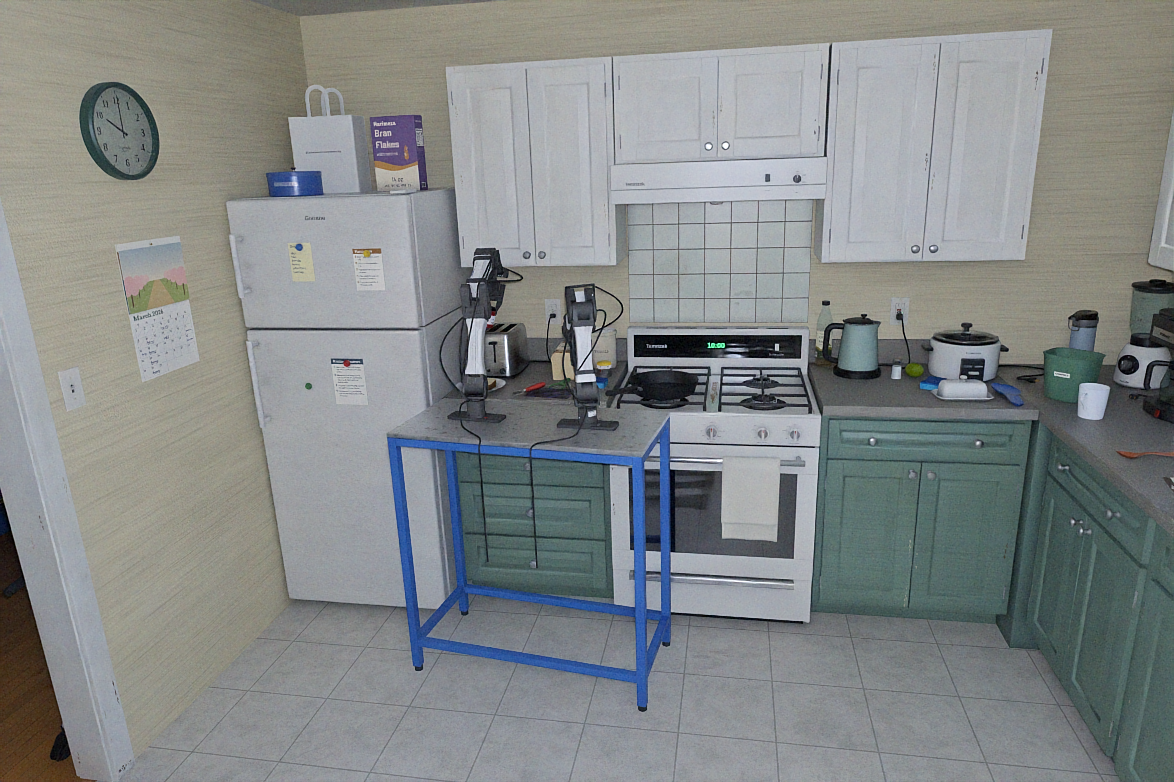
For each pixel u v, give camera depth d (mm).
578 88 2906
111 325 2354
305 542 3206
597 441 2453
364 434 3012
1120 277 3038
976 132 2703
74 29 2203
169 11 2570
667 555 2842
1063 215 3013
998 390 2813
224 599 2905
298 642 3069
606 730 2531
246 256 2890
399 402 2946
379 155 3064
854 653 2874
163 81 2548
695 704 2636
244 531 3017
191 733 2588
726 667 2822
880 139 2764
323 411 3016
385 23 3273
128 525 2434
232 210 2848
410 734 2546
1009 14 2859
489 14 3188
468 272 3376
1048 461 2657
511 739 2507
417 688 2770
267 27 3106
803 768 2344
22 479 2117
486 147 3024
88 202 2262
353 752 2476
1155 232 2520
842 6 2949
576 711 2624
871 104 2737
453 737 2525
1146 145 2897
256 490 3089
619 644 2980
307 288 2882
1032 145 2682
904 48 2669
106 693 2338
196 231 2718
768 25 3013
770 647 2927
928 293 3183
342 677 2846
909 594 2936
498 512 3151
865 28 2956
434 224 2984
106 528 2349
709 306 3354
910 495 2821
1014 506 2764
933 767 2329
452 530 3104
